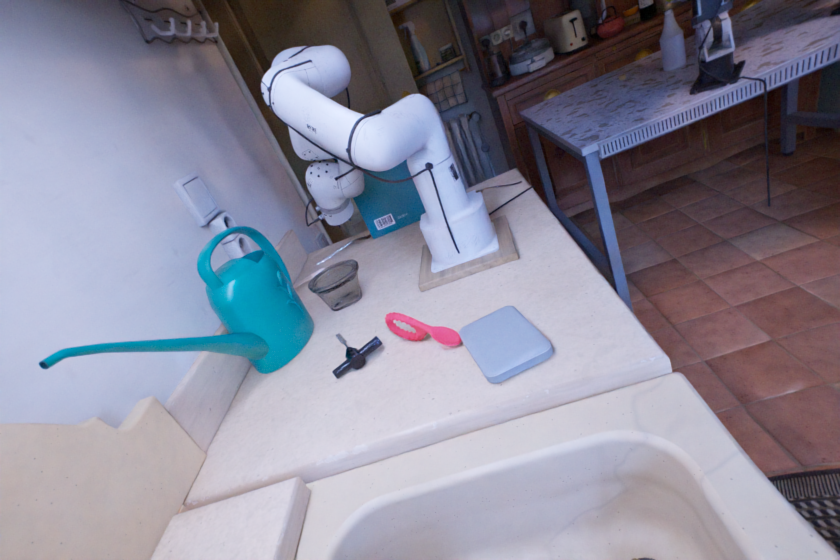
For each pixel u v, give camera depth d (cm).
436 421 53.9
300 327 83.4
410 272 92.6
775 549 33.3
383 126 68.5
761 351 153.8
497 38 271.3
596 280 64.5
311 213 148.4
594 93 209.8
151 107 88.3
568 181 266.1
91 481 49.7
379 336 75.9
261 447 63.6
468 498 49.9
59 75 70.0
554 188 268.3
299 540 50.5
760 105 247.1
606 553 49.1
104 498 50.4
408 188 113.6
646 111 159.9
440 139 76.2
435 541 53.0
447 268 83.5
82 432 50.5
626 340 52.5
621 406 48.1
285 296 81.7
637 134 150.2
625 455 46.3
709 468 39.3
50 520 45.3
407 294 84.8
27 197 57.8
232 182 108.2
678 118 148.4
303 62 75.8
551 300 64.8
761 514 35.2
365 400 62.8
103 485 50.7
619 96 189.1
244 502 53.9
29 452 45.4
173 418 63.2
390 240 113.9
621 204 279.6
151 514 55.0
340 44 204.3
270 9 196.2
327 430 60.7
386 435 55.3
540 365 54.6
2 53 63.7
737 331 164.7
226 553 48.5
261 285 77.0
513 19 271.6
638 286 207.8
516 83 240.4
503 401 52.4
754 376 147.2
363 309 87.0
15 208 55.9
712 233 218.8
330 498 53.7
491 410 52.5
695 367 159.2
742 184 244.6
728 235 212.5
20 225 55.7
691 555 45.4
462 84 276.2
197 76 110.0
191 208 87.8
